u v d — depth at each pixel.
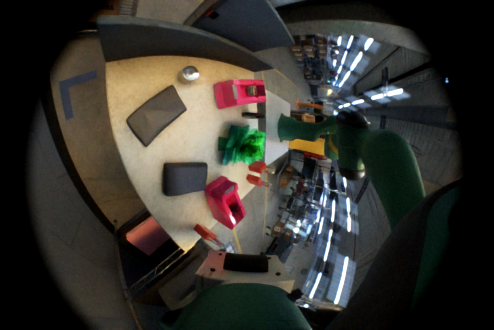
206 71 0.156
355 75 3.149
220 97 0.194
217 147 0.248
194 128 0.188
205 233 0.223
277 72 1.610
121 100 0.065
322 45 1.008
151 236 0.466
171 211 0.184
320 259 4.590
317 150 1.414
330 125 0.444
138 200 0.526
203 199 0.249
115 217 0.363
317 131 0.499
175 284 0.226
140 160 0.121
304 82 4.165
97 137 0.216
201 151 0.216
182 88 0.138
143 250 0.404
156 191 0.153
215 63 0.161
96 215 0.206
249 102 0.216
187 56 0.110
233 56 0.148
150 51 0.052
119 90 0.055
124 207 0.431
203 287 0.074
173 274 0.255
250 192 1.798
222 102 0.199
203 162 0.227
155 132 0.119
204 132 0.209
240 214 0.285
